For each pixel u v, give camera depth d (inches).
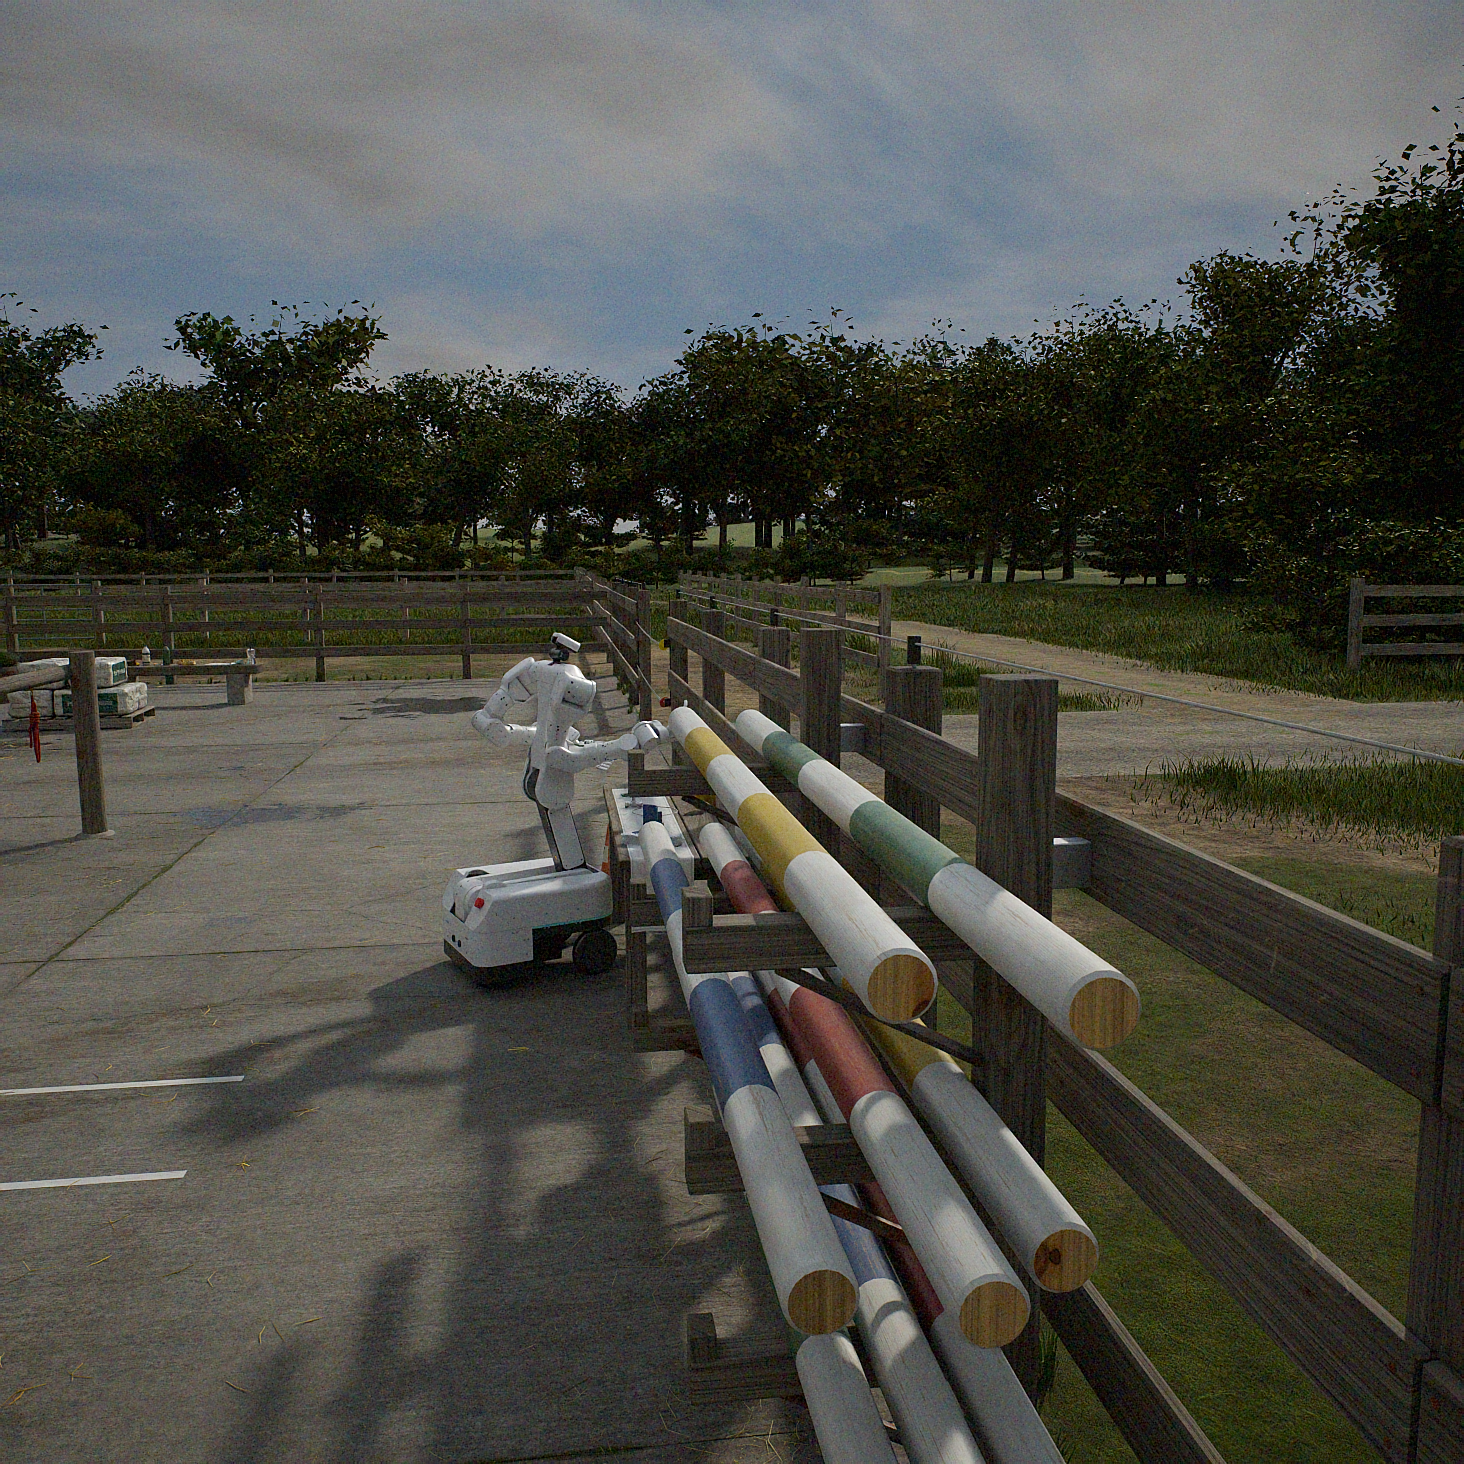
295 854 279.07
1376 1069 48.45
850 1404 65.39
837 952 59.82
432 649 702.97
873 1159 66.98
